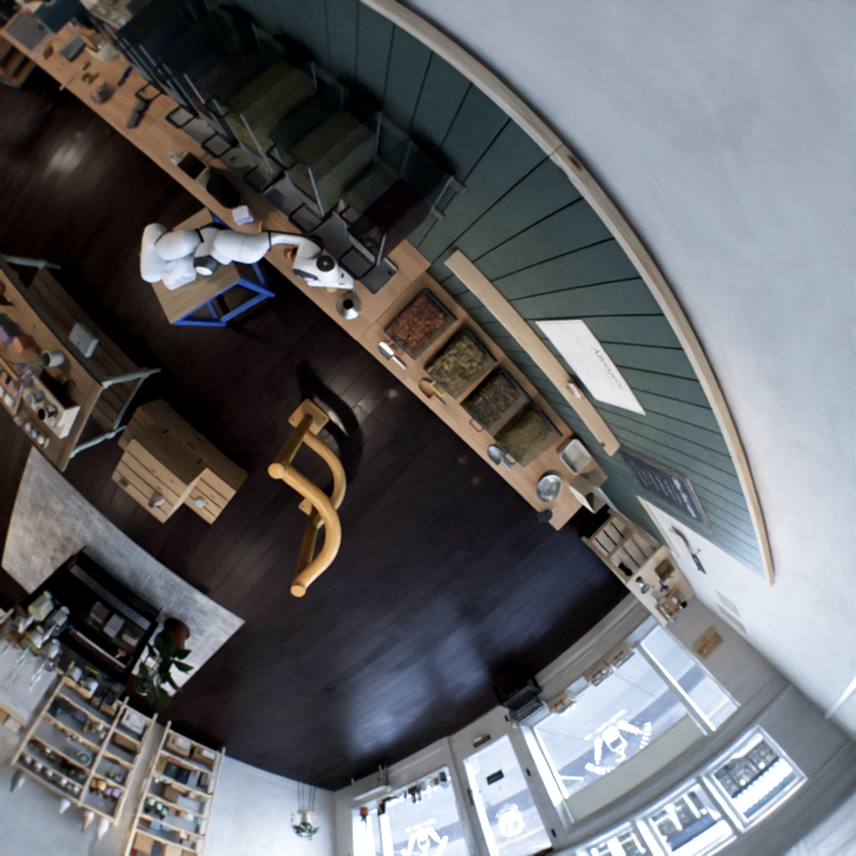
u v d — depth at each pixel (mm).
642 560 2991
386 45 472
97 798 1806
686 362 688
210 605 2892
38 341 1370
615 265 643
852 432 369
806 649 1060
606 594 3647
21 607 1692
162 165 1238
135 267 2067
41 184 1627
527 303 1172
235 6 501
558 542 3283
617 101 342
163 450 1939
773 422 578
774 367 483
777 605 1148
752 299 431
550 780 2743
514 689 3890
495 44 376
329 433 2657
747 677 2018
